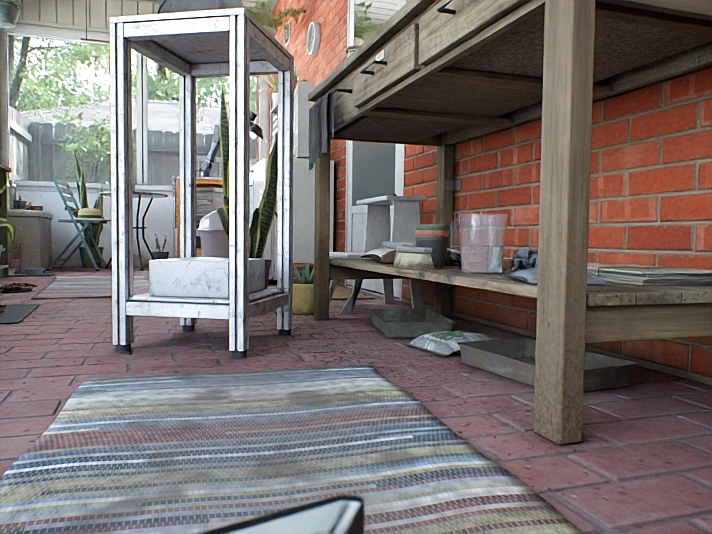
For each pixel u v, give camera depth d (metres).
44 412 1.061
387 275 2.388
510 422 1.036
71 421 0.984
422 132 2.155
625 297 0.947
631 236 1.540
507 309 2.085
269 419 1.019
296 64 5.199
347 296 3.164
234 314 1.543
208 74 1.927
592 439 0.954
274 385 1.248
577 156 0.901
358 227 3.652
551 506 0.691
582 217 0.910
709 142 1.321
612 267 1.239
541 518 0.661
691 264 1.367
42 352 1.604
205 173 4.979
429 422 1.002
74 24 5.769
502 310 2.115
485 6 1.092
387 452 0.864
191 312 1.569
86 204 5.704
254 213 2.466
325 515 0.244
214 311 1.555
